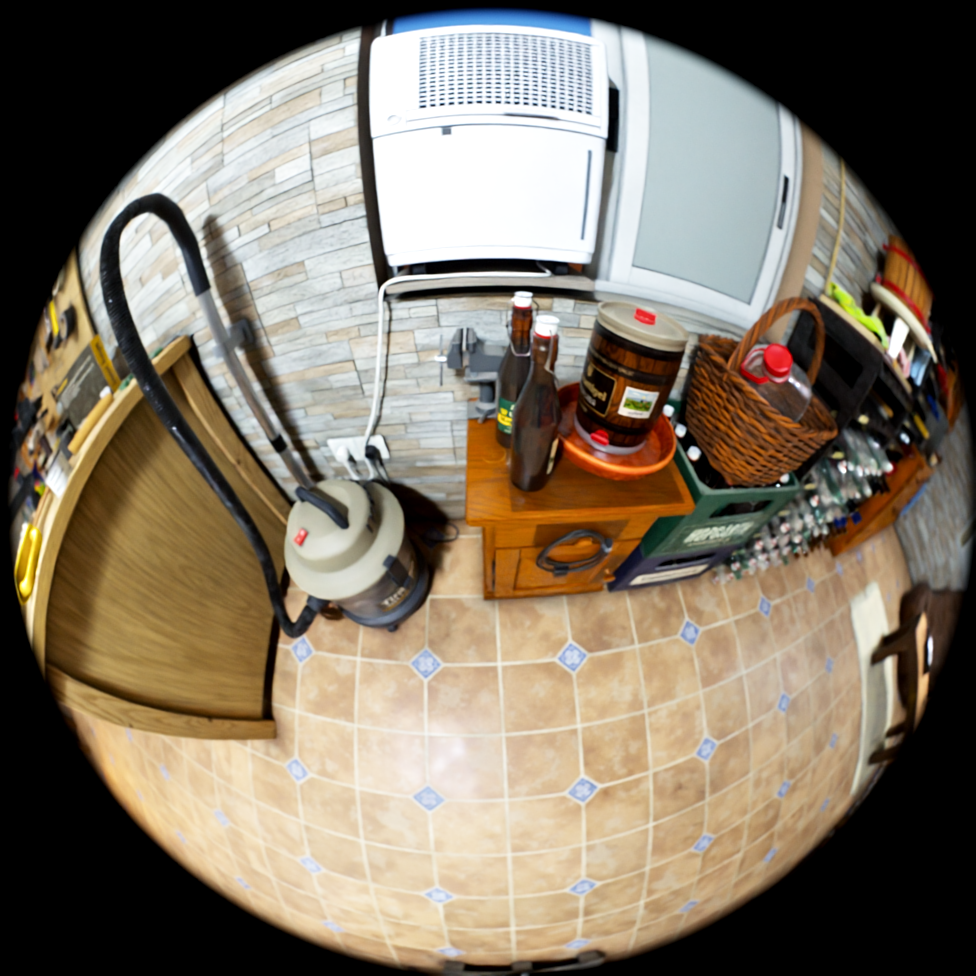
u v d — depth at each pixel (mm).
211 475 400
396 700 722
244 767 462
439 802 525
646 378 388
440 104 158
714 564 830
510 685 761
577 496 486
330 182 254
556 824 470
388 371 604
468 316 516
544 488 496
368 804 493
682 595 902
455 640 845
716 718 611
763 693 615
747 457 409
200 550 509
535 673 781
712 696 664
